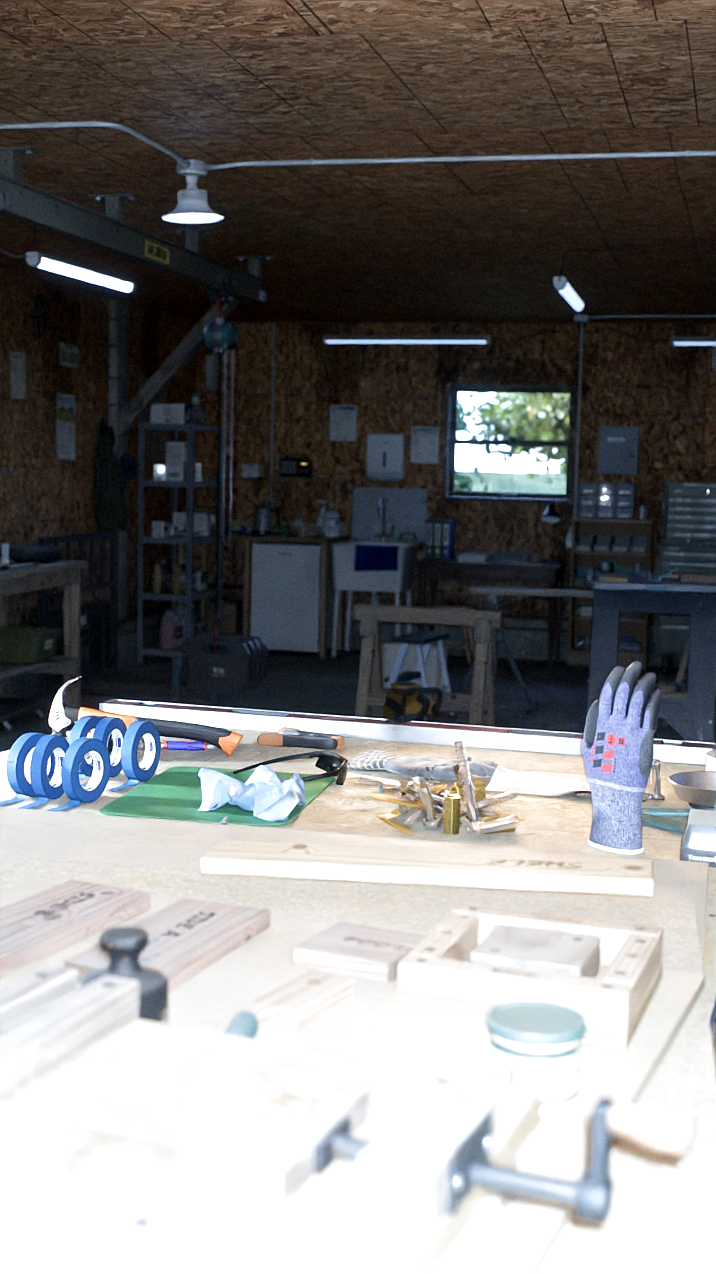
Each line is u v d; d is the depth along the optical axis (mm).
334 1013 1364
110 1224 798
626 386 11790
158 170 5960
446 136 5219
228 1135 957
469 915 1496
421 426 12192
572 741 2820
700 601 8064
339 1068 1067
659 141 5220
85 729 2501
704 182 5944
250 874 1746
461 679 10828
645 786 2106
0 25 3993
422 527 12271
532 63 4250
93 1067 1059
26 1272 814
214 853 1771
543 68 4301
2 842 2043
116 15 3878
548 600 12102
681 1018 1383
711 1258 985
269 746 2839
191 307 11347
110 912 1596
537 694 10200
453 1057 1238
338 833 2187
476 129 5103
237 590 11922
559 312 11073
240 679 8094
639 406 11783
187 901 1631
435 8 3756
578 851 2116
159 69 4412
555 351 11887
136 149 5563
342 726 2949
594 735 2166
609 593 8153
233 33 4017
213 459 12623
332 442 12374
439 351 12096
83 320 10412
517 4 3708
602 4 3692
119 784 2479
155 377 10838
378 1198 845
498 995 1322
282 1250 819
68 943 1533
